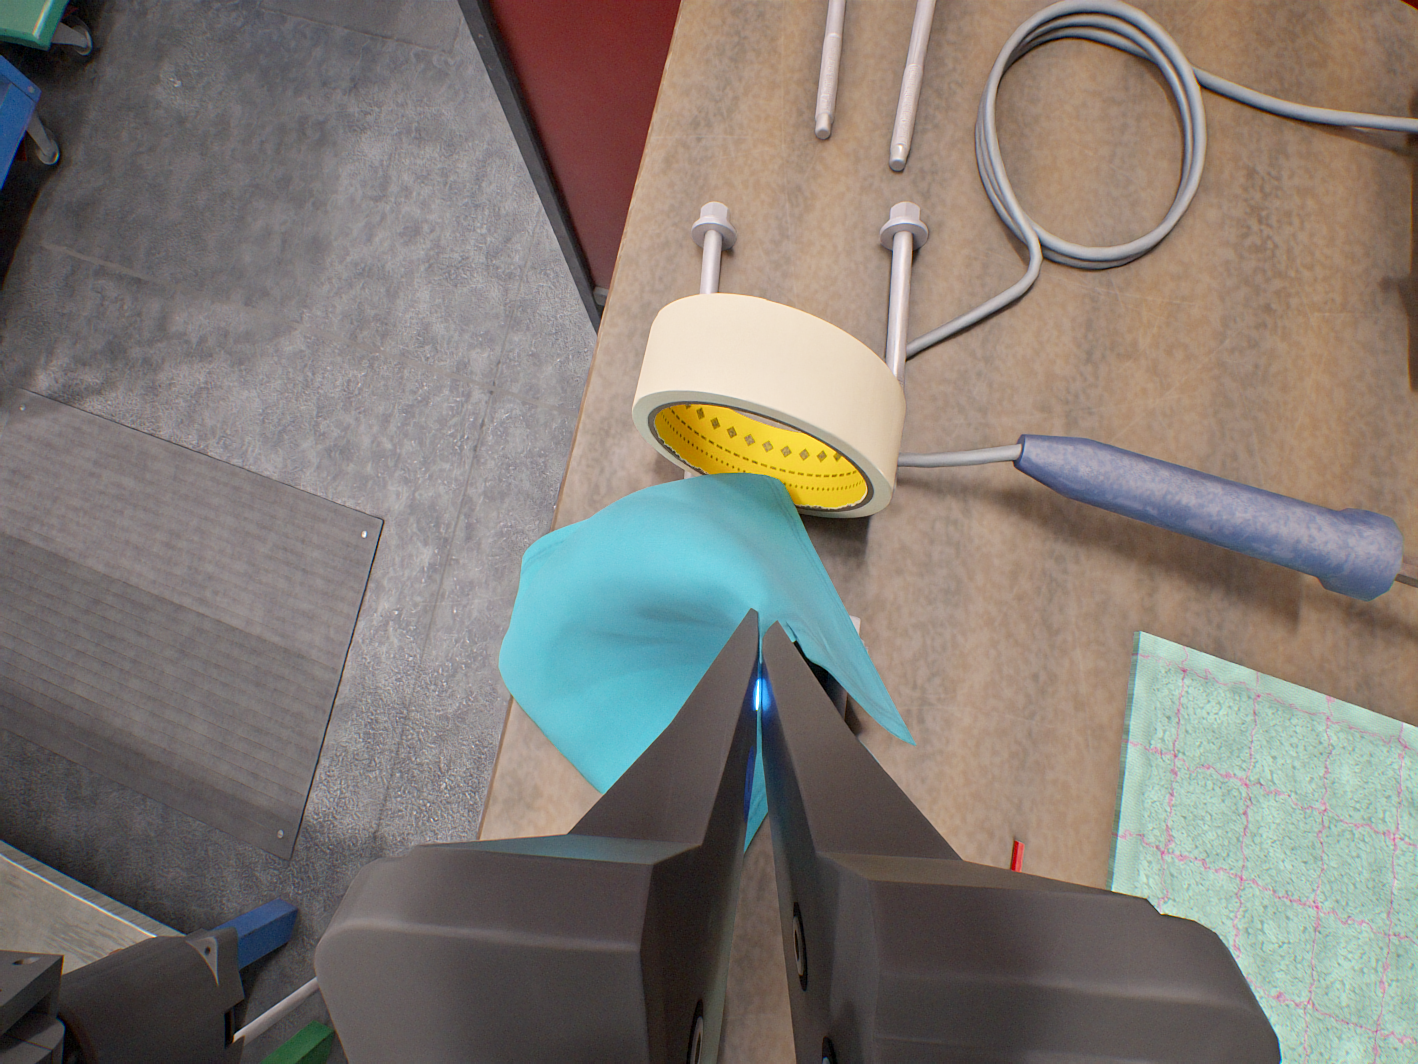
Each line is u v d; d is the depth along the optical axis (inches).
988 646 9.55
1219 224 10.31
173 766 44.53
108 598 47.01
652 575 6.17
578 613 7.87
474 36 20.66
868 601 9.80
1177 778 8.89
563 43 20.38
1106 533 9.67
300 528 46.64
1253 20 10.85
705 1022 3.12
